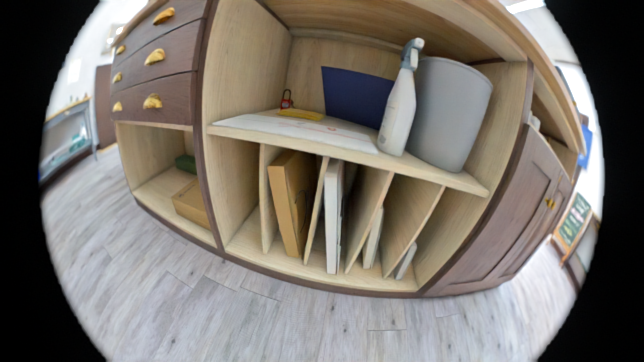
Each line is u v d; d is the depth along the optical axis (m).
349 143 0.326
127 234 0.410
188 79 0.237
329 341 0.352
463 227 0.349
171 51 0.207
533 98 0.211
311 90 0.694
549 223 0.230
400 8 0.242
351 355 0.310
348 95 0.514
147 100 0.243
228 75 0.325
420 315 0.428
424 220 0.367
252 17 0.295
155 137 0.651
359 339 0.362
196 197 0.542
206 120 0.308
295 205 0.460
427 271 0.444
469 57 0.313
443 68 0.245
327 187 0.353
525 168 0.199
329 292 0.517
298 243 0.487
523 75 0.135
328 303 0.477
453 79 0.239
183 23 0.175
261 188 0.394
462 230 0.350
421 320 0.408
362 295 0.506
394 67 0.591
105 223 0.358
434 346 0.296
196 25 0.182
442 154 0.314
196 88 0.264
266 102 0.577
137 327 0.143
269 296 0.462
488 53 0.221
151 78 0.237
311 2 0.302
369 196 0.454
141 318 0.183
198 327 0.280
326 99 0.570
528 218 0.252
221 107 0.346
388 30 0.392
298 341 0.341
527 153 0.184
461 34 0.224
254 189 0.666
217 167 0.394
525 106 0.159
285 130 0.334
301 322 0.401
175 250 0.485
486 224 0.280
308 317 0.421
